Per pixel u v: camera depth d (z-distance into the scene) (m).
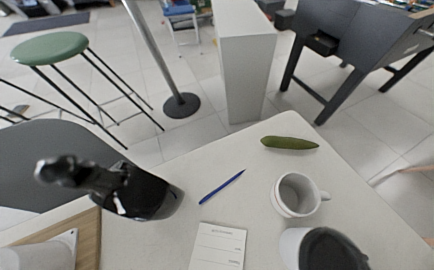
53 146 0.399
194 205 0.305
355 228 0.281
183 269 0.249
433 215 0.937
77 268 0.243
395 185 1.046
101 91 1.648
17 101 1.559
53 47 0.666
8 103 1.542
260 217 0.293
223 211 0.299
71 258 0.245
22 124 0.338
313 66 1.922
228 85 0.973
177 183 0.332
